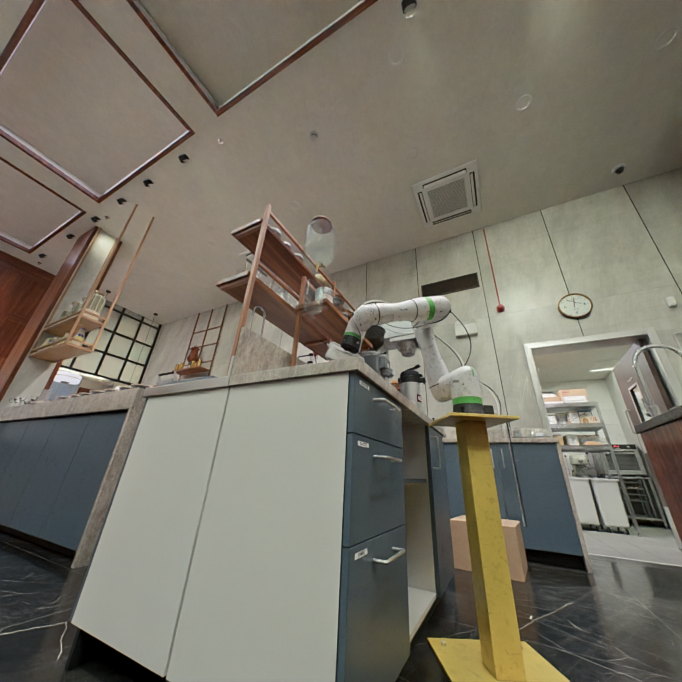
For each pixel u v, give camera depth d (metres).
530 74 2.758
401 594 0.871
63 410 2.604
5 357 5.334
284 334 5.581
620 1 2.317
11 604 1.245
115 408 2.189
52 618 1.153
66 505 2.029
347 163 3.633
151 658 0.754
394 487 0.959
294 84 2.916
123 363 7.095
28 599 1.296
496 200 4.012
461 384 1.313
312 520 0.700
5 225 5.105
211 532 0.823
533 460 2.536
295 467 0.780
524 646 1.102
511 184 3.786
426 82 2.851
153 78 2.925
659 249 3.250
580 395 4.899
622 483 4.118
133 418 2.088
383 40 2.590
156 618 0.795
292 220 4.501
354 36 2.575
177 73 2.879
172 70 2.859
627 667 1.028
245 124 3.276
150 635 0.782
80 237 4.981
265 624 0.655
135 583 0.878
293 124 3.253
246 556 0.743
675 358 2.823
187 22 2.657
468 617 1.341
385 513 0.855
